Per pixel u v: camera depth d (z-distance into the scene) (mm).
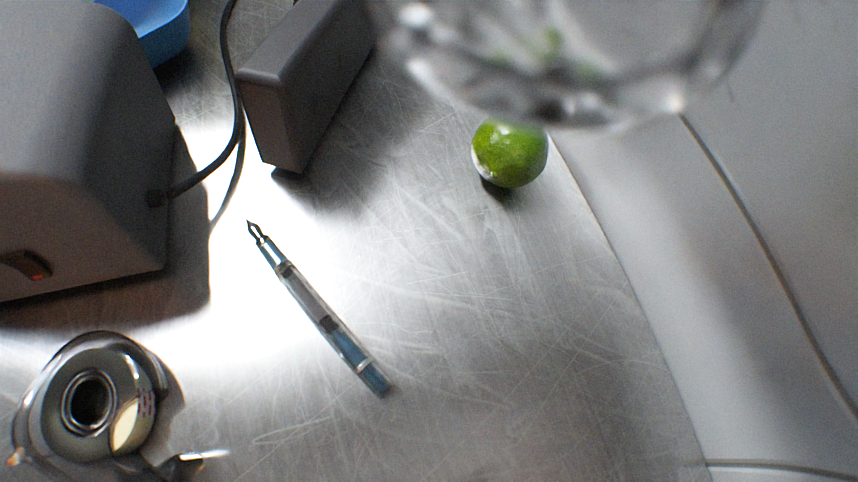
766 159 143
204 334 192
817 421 133
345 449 179
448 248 239
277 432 177
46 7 141
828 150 115
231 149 235
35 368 162
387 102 289
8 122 111
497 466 185
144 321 188
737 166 159
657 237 220
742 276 167
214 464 163
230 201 231
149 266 188
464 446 188
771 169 141
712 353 191
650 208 221
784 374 147
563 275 243
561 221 262
